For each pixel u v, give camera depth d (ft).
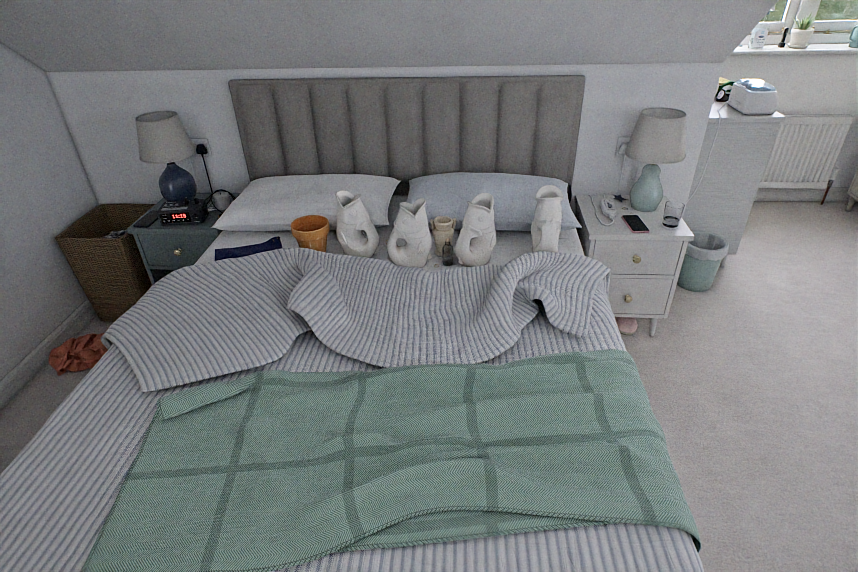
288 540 3.444
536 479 3.754
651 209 7.784
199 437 4.194
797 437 6.636
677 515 3.518
